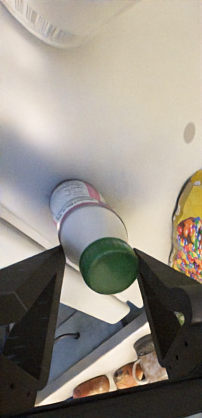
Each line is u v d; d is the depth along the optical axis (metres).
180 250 0.189
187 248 0.168
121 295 0.260
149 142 0.118
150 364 0.423
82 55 0.078
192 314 0.051
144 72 0.092
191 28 0.087
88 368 0.369
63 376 0.388
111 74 0.087
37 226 0.124
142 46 0.084
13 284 0.054
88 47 0.077
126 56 0.084
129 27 0.078
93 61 0.081
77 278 0.185
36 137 0.091
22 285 0.055
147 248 0.193
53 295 0.081
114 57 0.083
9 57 0.070
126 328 0.358
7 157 0.092
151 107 0.104
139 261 0.095
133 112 0.102
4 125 0.083
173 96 0.105
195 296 0.052
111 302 0.245
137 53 0.085
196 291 0.053
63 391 0.403
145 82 0.095
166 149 0.126
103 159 0.113
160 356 0.086
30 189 0.107
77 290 0.195
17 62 0.071
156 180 0.140
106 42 0.078
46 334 0.074
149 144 0.119
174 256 0.206
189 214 0.153
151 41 0.084
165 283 0.068
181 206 0.158
